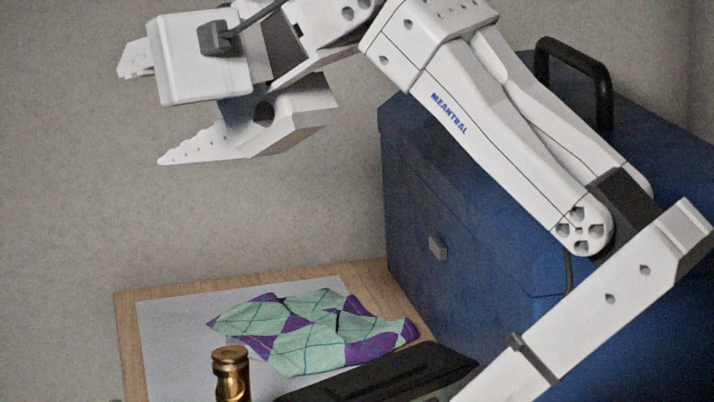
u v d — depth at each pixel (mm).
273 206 1154
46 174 1105
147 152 1117
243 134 626
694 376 794
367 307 1071
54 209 1115
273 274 1152
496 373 582
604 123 873
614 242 547
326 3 575
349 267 1158
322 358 952
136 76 683
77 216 1120
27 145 1095
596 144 574
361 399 758
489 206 839
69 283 1135
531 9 1153
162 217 1136
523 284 770
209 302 1098
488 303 846
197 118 1118
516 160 547
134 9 1082
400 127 1039
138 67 675
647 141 845
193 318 1069
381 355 973
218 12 561
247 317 1029
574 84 997
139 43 671
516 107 578
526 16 1154
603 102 869
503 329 821
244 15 622
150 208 1131
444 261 944
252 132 622
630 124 884
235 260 1160
